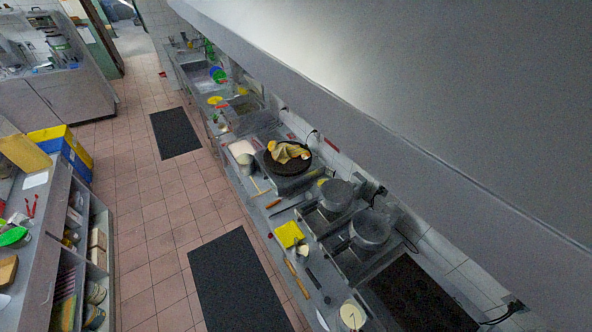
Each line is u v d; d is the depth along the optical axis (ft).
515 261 0.765
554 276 0.687
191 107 13.980
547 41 0.741
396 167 1.061
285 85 1.714
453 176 0.839
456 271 3.739
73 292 5.160
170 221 8.060
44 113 11.213
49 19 9.905
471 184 0.794
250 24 2.051
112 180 9.496
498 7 0.847
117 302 6.207
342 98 1.218
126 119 12.942
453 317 3.171
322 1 1.486
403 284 3.444
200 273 6.752
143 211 8.368
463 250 0.920
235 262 6.982
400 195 1.107
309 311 5.444
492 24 0.847
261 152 5.753
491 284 3.293
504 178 0.736
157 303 6.188
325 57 1.363
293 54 1.565
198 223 8.003
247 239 7.542
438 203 0.938
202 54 12.568
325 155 5.999
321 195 4.286
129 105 14.118
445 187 0.883
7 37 10.558
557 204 0.653
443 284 3.856
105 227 7.521
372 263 3.868
